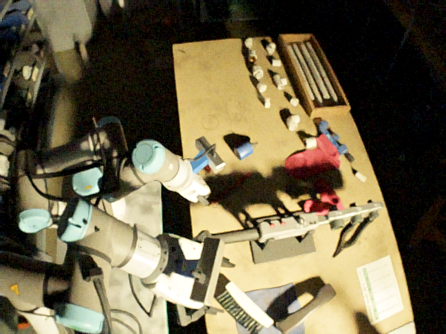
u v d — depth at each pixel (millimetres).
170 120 2208
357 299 868
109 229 380
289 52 1293
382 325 819
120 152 637
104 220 380
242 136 1141
